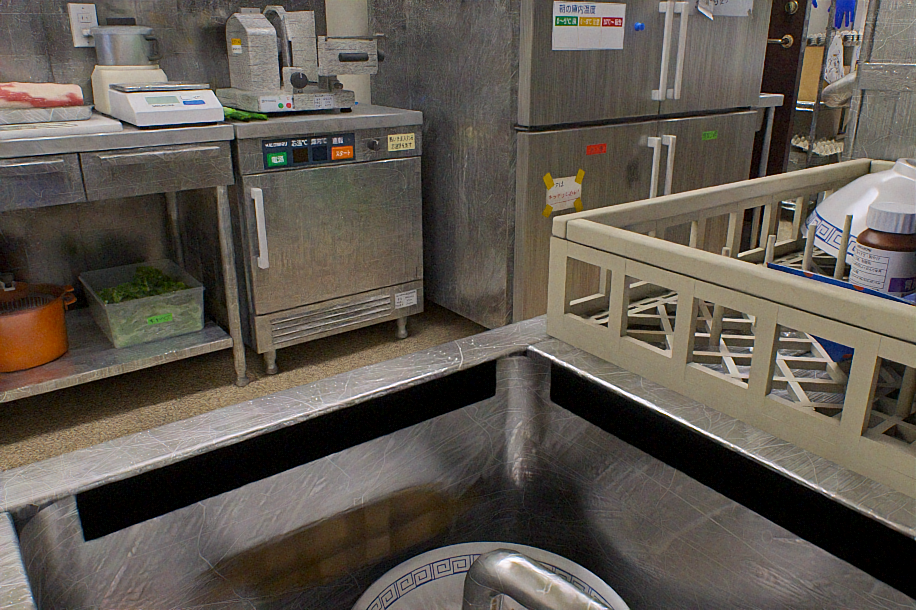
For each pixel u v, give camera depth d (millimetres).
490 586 268
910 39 816
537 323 634
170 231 2599
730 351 599
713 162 2718
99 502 413
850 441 418
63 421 2083
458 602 575
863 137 876
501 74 2149
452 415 561
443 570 575
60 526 402
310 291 2324
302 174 2200
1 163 1735
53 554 401
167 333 2213
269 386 2293
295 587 515
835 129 5971
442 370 546
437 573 573
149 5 2365
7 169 1716
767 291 441
